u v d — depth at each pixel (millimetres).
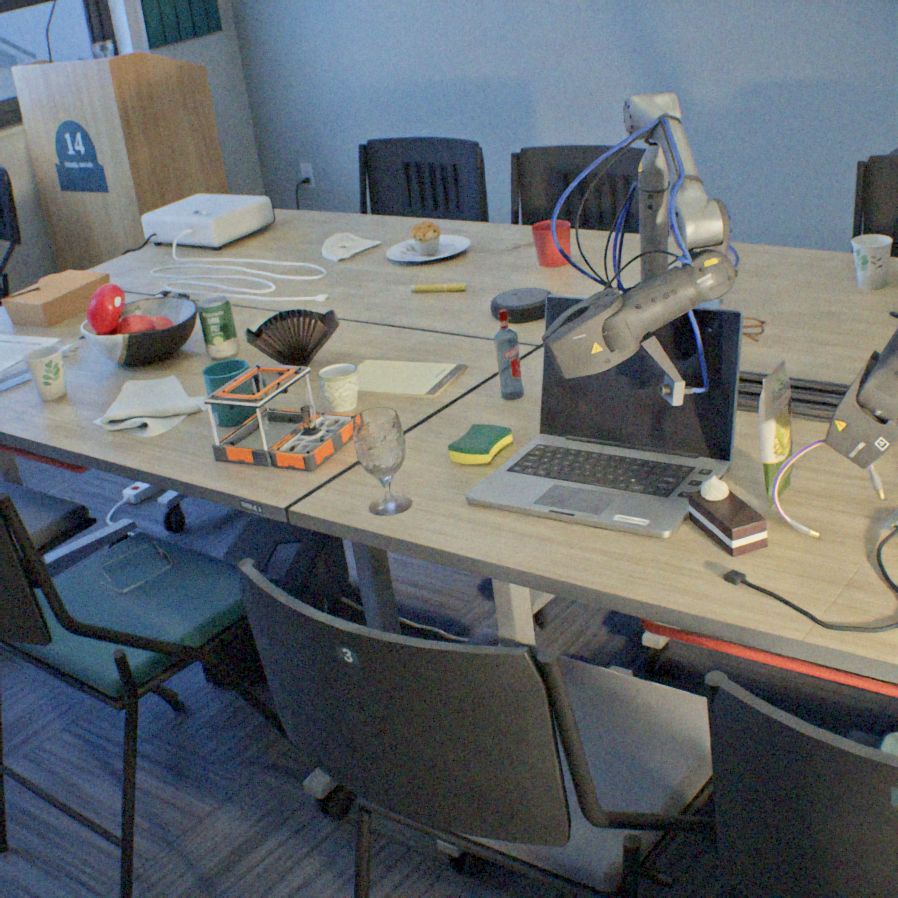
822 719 2455
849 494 1744
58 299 2950
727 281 1766
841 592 1529
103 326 2514
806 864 1180
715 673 1219
